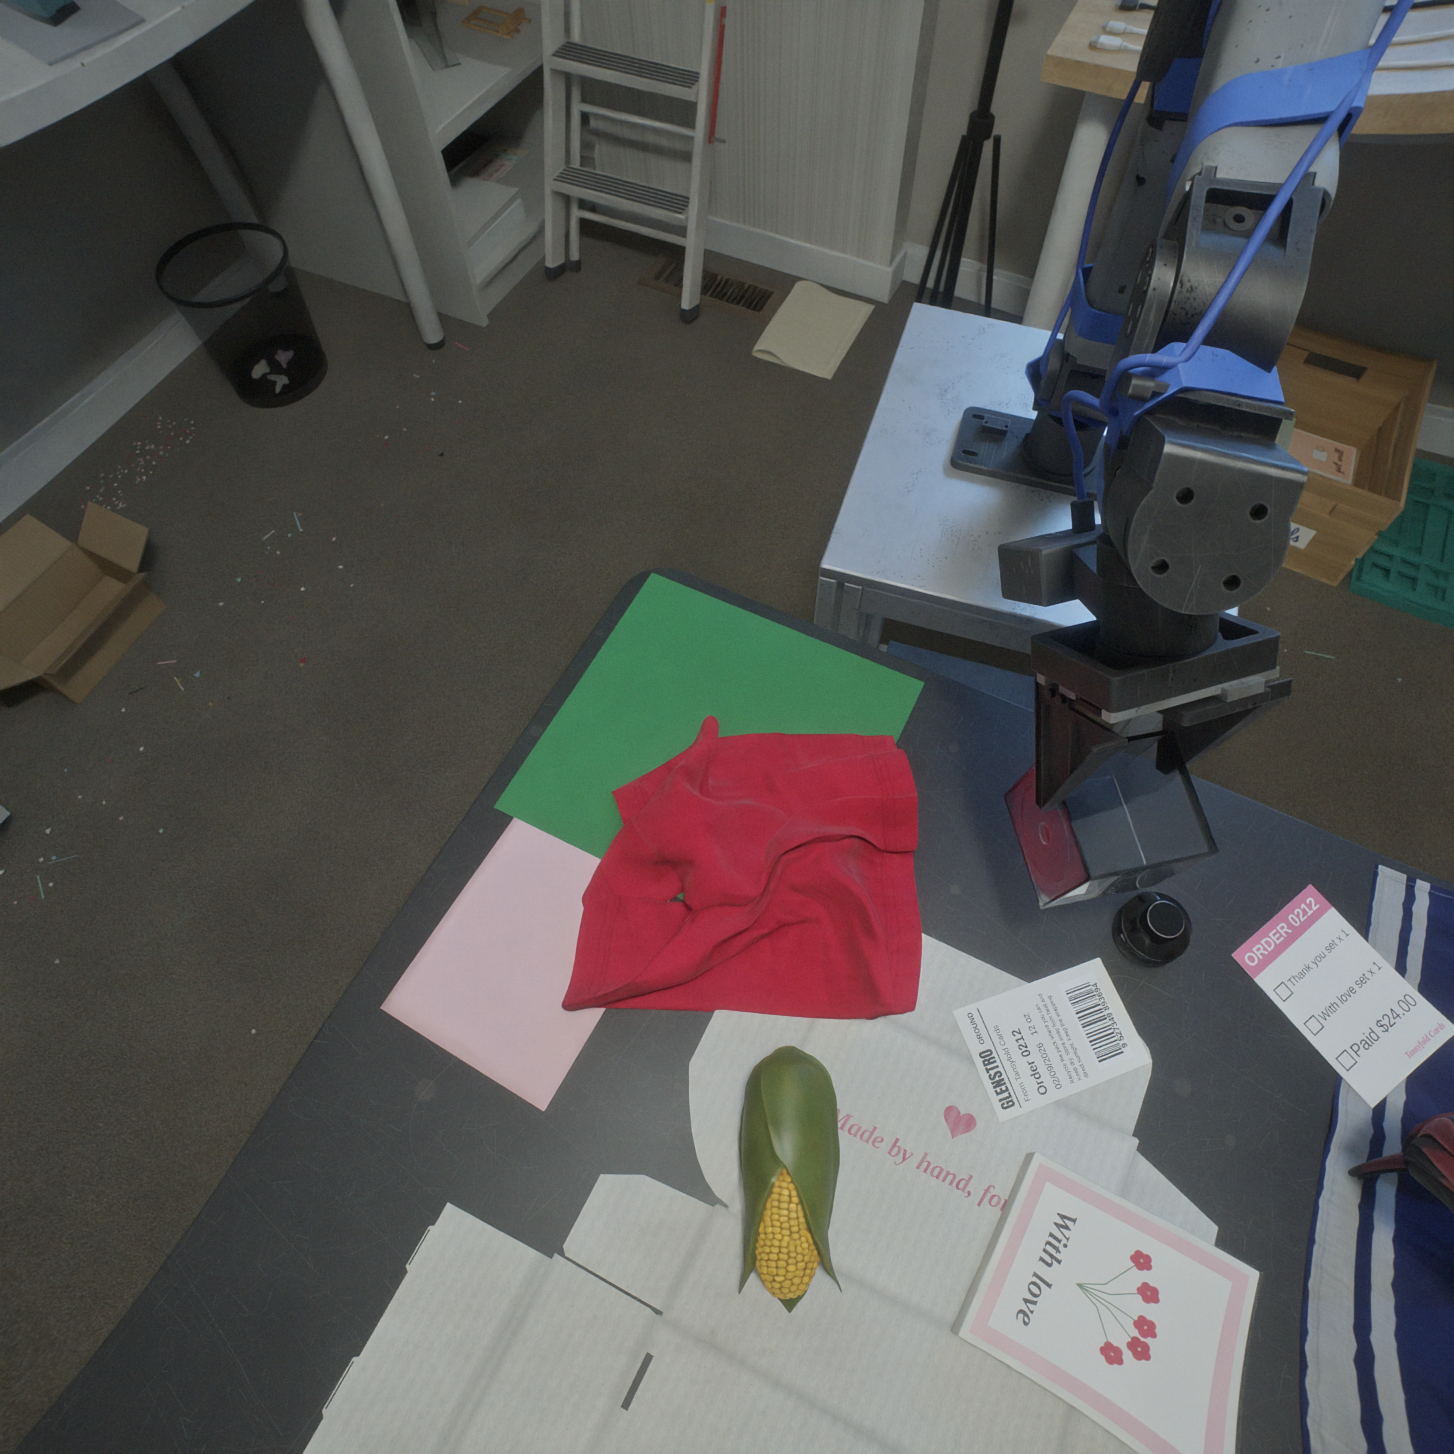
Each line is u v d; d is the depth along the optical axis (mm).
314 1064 621
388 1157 593
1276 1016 623
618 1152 593
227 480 1874
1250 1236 560
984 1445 511
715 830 645
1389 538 1730
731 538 1776
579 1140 597
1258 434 375
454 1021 633
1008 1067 609
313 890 1456
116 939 1420
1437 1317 544
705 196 1876
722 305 2088
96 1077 1321
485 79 1815
